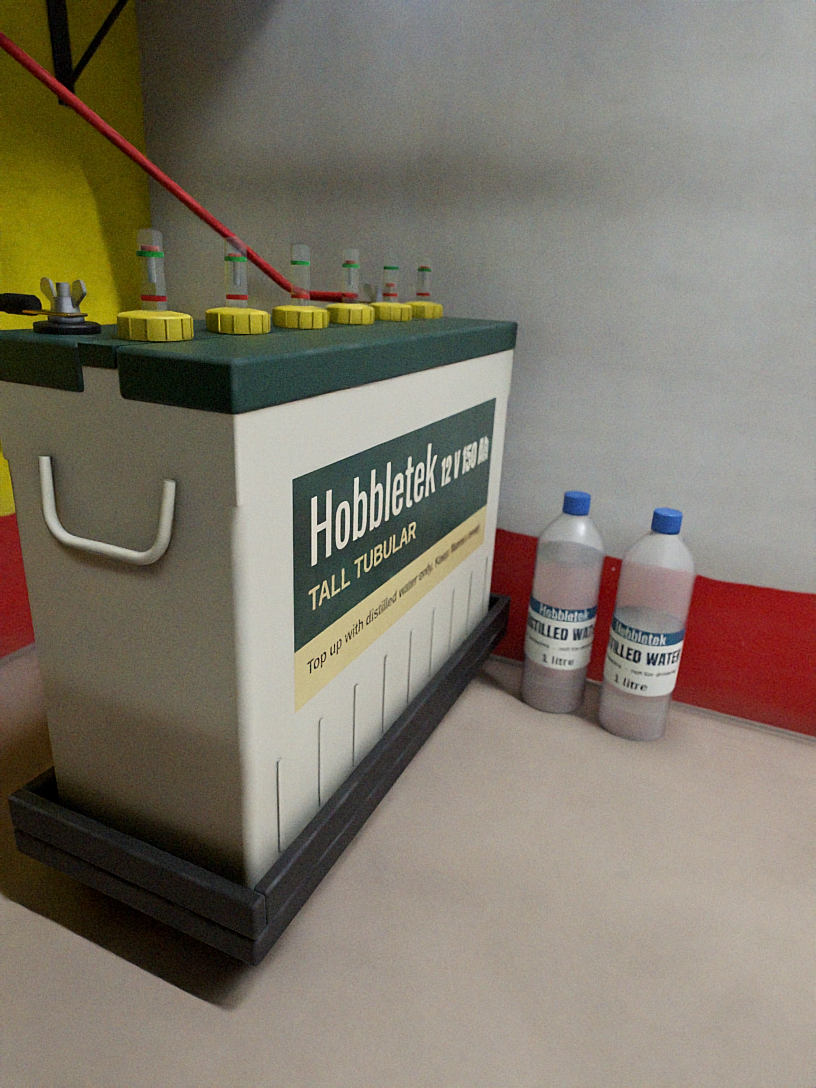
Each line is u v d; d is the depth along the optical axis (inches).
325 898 23.90
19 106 32.64
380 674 25.19
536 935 22.94
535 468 35.63
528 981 21.43
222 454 15.74
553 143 30.99
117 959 21.49
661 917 23.82
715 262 29.80
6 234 33.18
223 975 21.16
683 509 33.27
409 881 24.72
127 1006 20.16
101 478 17.50
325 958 21.83
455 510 29.09
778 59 27.00
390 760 25.42
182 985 20.81
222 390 15.12
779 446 30.84
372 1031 19.81
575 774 30.48
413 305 30.87
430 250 34.57
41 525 18.94
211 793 19.31
